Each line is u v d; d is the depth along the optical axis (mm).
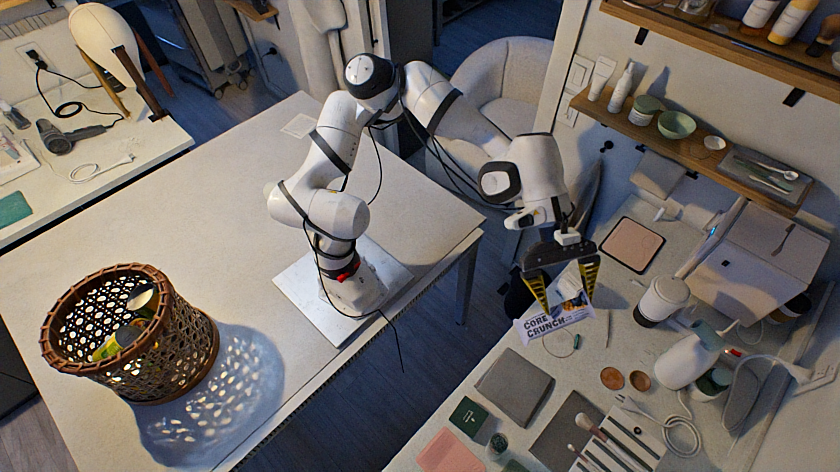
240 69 3265
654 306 1071
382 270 1312
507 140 957
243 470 1772
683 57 1077
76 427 1069
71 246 1393
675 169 1213
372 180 1556
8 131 1737
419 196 1510
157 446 1042
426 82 926
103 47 1436
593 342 1140
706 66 1052
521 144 801
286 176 1571
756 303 1070
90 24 1394
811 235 1042
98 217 1464
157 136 1713
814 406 838
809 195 1063
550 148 787
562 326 842
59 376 1144
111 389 1026
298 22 2006
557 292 1219
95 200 1592
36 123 1698
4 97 1708
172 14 2674
